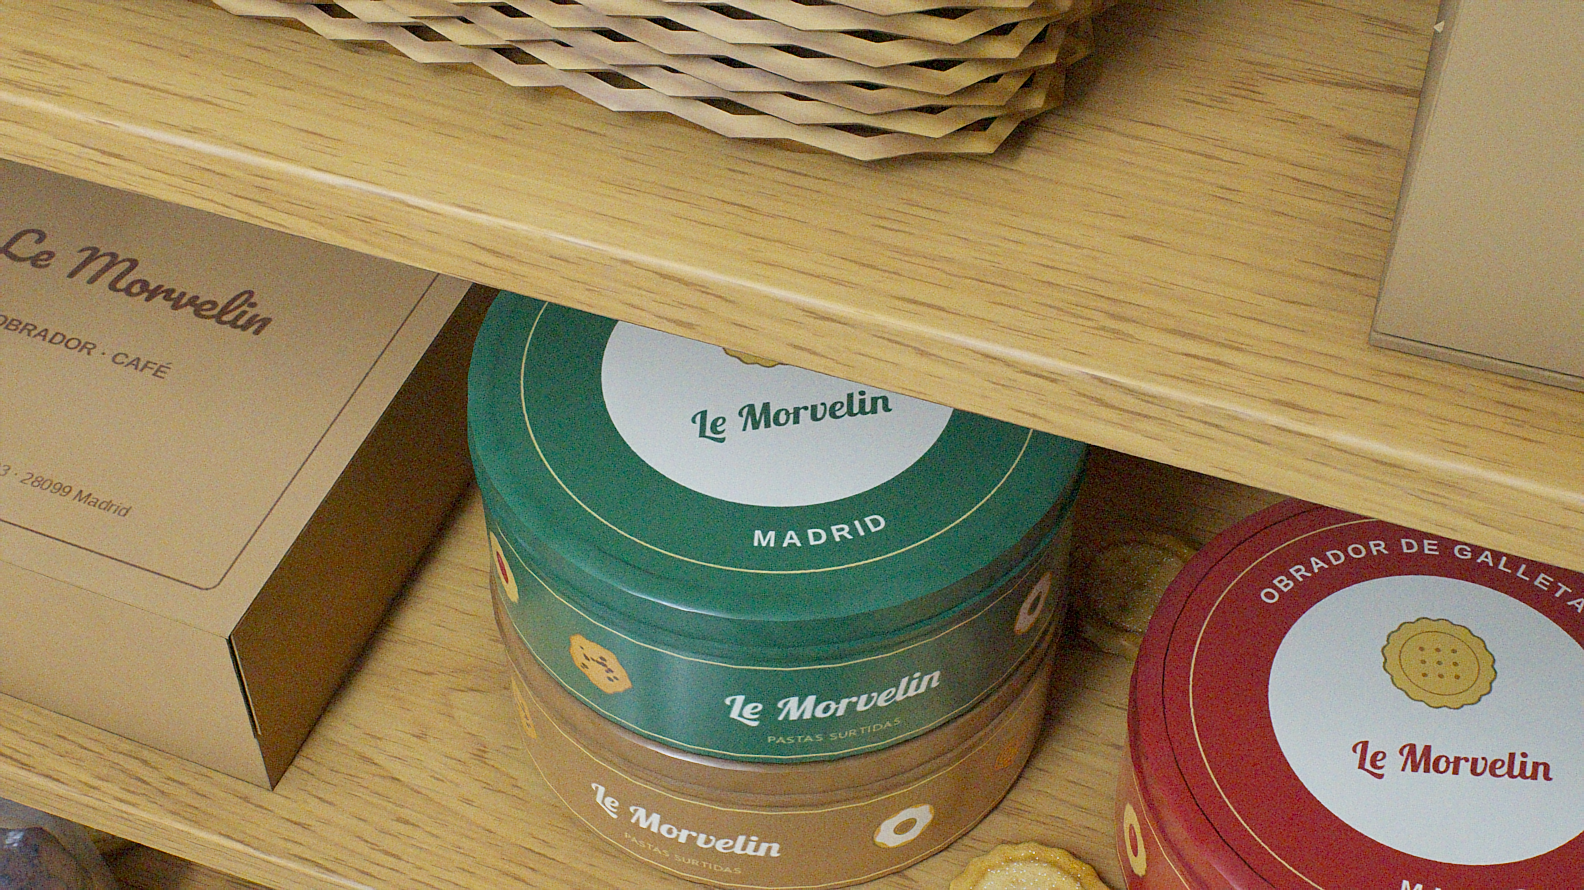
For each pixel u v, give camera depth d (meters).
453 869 0.764
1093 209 0.506
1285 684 0.723
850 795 0.714
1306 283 0.491
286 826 0.775
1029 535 0.670
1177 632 0.736
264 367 0.790
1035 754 0.795
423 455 0.819
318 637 0.778
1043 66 0.496
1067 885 0.751
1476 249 0.452
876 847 0.744
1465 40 0.419
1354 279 0.492
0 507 0.748
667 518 0.669
